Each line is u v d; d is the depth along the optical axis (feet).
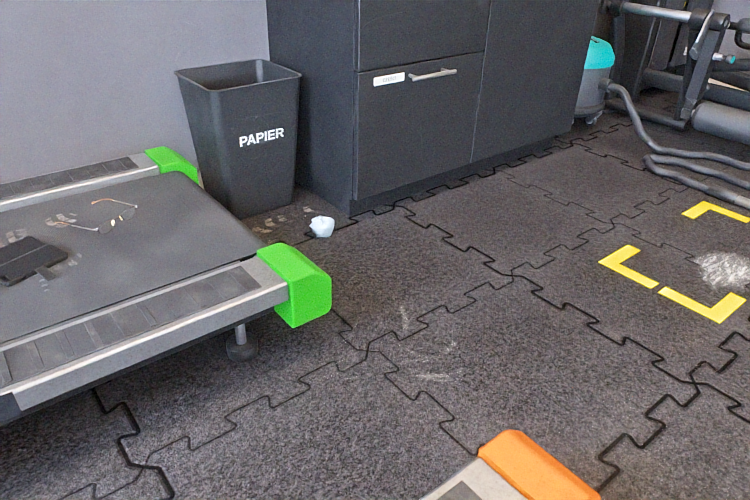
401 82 5.200
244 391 3.713
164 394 3.668
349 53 4.848
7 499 2.994
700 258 5.316
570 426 3.541
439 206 6.071
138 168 4.986
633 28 8.848
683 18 7.405
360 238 5.445
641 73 9.014
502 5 5.601
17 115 4.736
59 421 3.452
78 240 3.999
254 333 4.211
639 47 8.867
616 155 7.496
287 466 3.230
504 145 6.651
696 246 5.506
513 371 3.948
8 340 3.093
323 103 5.415
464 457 3.319
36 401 2.822
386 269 4.999
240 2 5.521
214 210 4.441
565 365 4.015
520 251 5.328
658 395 3.789
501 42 5.830
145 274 3.665
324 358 4.004
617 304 4.655
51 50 4.687
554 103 6.931
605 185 6.665
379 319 4.397
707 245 5.529
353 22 4.673
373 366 3.950
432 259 5.162
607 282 4.927
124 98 5.226
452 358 4.043
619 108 8.834
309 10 5.118
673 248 5.460
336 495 3.081
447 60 5.451
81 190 4.712
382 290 4.727
